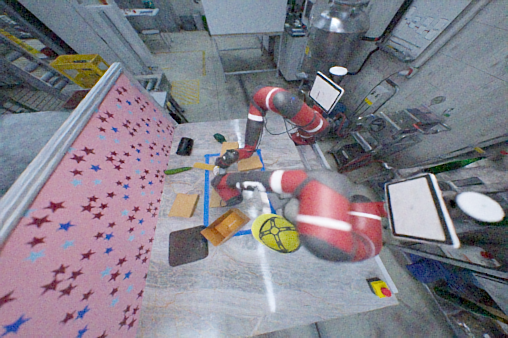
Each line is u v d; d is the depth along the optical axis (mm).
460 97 1084
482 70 962
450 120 1163
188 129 1264
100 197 566
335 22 1384
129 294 602
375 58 1636
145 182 811
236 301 655
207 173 1021
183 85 2924
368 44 1678
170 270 714
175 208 824
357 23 1375
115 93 732
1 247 336
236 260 740
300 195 301
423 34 1190
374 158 1956
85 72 1629
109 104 686
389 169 1297
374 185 1522
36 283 375
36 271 379
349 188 273
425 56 1192
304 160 1059
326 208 243
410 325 1089
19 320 340
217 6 1919
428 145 1342
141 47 1593
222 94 2761
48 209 422
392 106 1575
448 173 1155
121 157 693
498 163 910
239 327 610
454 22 1031
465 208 294
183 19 4512
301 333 1060
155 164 925
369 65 1724
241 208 888
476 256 996
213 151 1132
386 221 1504
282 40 2628
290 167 1057
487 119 988
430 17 1129
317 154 1091
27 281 362
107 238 562
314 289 681
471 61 997
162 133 1070
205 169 1040
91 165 558
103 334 490
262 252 761
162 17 4274
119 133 709
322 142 2107
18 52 1356
